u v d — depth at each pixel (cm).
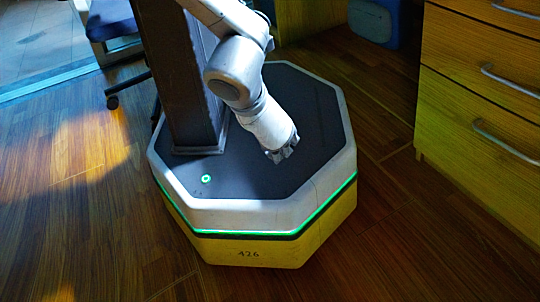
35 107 159.7
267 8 176.5
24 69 195.7
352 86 135.3
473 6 67.4
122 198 106.7
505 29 63.5
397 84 131.5
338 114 89.0
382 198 91.6
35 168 124.1
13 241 100.1
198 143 84.9
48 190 113.9
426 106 87.9
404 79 133.3
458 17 71.5
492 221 83.9
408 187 93.0
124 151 125.2
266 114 56.1
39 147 134.1
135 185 110.6
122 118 142.3
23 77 187.5
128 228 96.9
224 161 81.9
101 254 91.2
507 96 66.5
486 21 65.7
